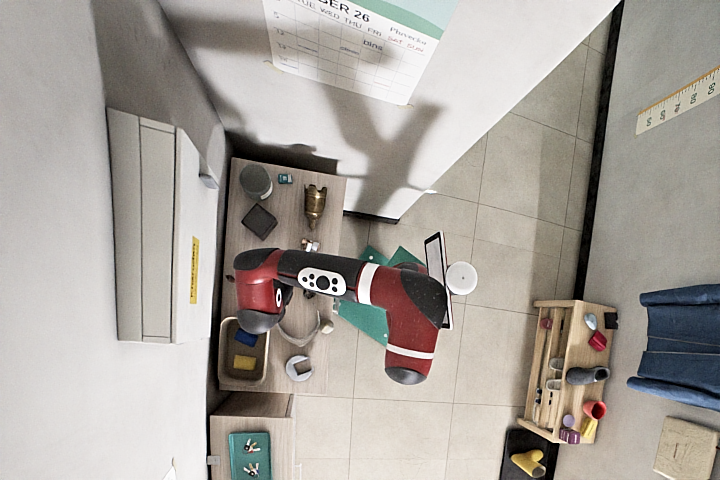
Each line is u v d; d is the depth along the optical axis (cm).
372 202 178.4
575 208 253.0
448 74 76.6
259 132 110.0
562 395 228.7
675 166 187.8
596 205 246.5
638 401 214.3
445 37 65.7
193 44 74.1
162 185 55.3
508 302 252.0
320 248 133.1
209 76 83.7
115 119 51.5
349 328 220.3
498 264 243.4
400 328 84.1
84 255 48.0
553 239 252.7
